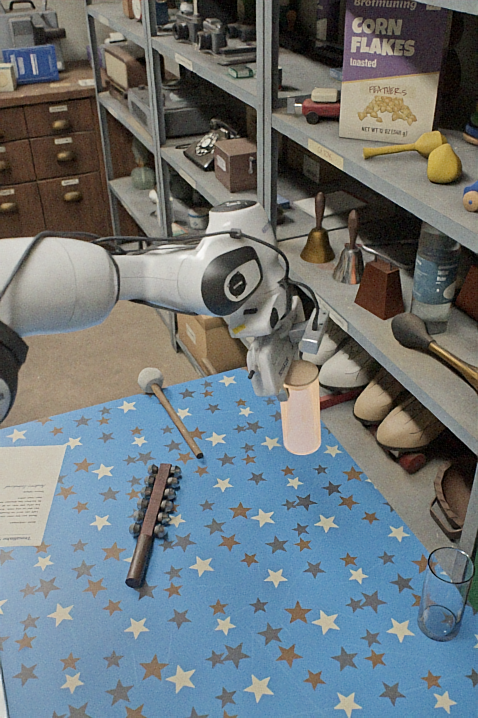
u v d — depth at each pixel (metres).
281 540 1.318
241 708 1.056
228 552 1.297
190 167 2.406
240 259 0.970
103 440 1.559
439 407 1.325
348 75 1.445
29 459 1.512
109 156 3.506
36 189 3.488
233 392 1.694
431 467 1.762
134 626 1.173
